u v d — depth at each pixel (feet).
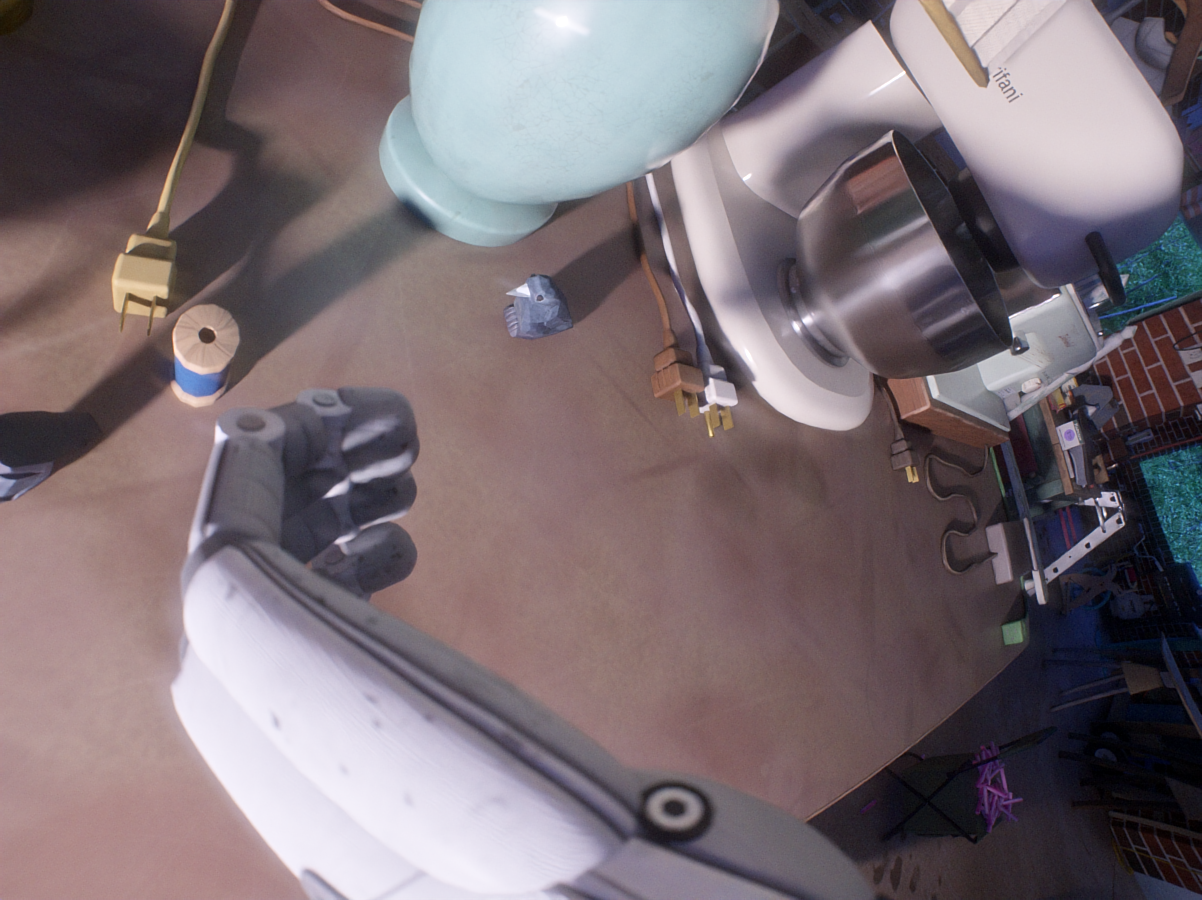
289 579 0.226
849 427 1.786
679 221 1.688
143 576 0.632
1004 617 2.542
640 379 1.356
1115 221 1.003
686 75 0.769
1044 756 9.561
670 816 0.178
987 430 2.599
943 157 3.331
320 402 0.387
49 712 0.523
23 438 0.513
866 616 1.657
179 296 0.766
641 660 1.107
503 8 0.695
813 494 1.661
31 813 0.498
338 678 0.192
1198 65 3.863
